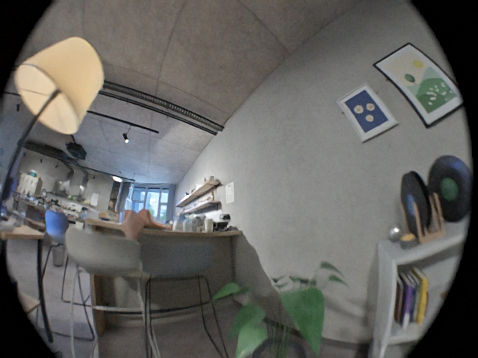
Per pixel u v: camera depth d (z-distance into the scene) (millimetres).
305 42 947
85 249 260
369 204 450
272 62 1305
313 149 863
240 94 1834
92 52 163
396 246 193
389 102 324
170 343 433
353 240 485
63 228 417
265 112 1447
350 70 552
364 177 503
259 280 996
